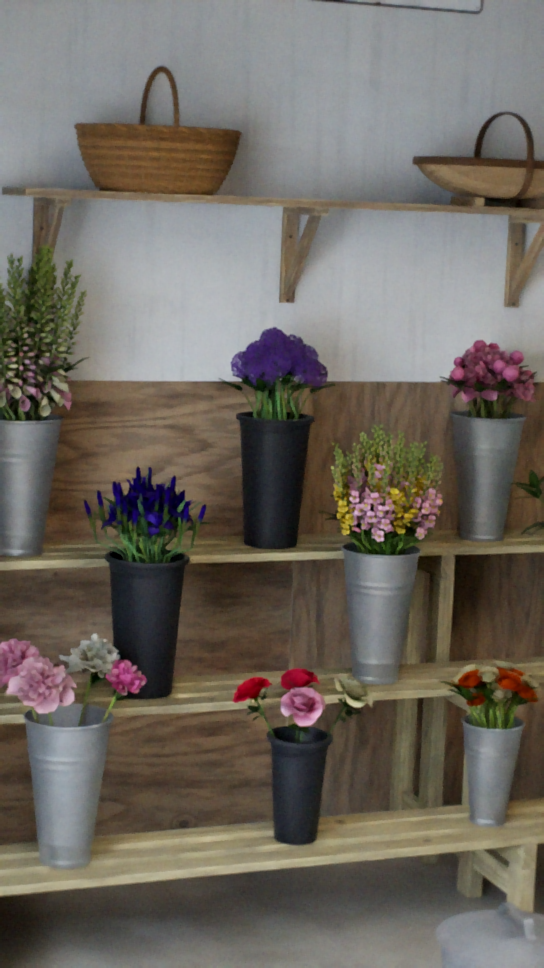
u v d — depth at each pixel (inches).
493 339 204.25
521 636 210.93
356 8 192.81
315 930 175.39
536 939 141.73
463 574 207.07
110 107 185.23
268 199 181.66
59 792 159.56
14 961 165.60
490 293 203.27
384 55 194.69
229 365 193.81
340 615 202.46
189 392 192.43
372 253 197.61
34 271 175.72
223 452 194.77
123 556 172.20
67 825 160.38
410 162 197.57
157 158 175.62
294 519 185.15
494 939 142.01
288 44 190.79
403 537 177.47
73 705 165.30
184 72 187.36
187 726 198.04
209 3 187.20
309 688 165.36
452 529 205.72
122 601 170.70
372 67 194.42
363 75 194.20
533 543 193.65
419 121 197.22
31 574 189.39
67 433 188.48
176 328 191.16
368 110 194.99
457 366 190.26
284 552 183.19
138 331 189.77
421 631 206.29
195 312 191.62
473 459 191.61
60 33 182.35
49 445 174.65
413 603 196.81
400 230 198.35
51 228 178.77
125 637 171.20
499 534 194.09
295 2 190.37
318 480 199.10
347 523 177.39
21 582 189.14
